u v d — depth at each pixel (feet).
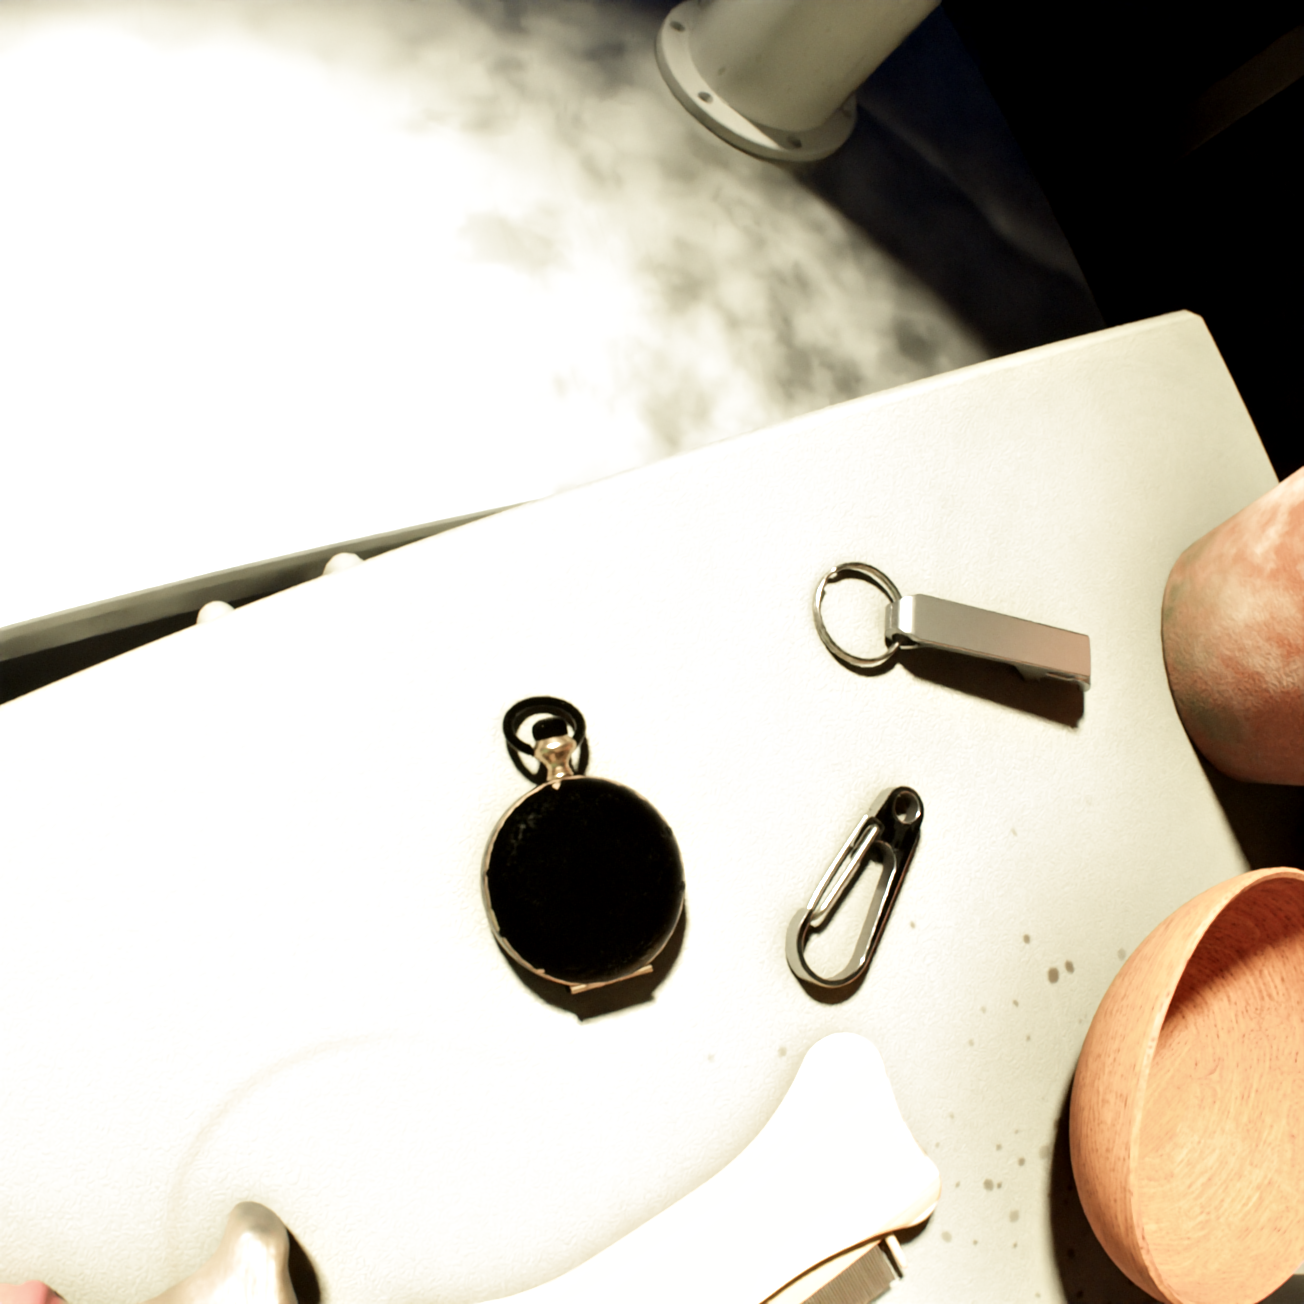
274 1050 0.585
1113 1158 0.645
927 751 0.838
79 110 1.205
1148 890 0.920
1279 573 0.828
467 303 1.406
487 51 1.519
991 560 0.914
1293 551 0.814
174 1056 0.557
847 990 0.760
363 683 0.661
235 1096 0.567
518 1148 0.634
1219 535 0.958
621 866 0.661
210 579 1.199
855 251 1.745
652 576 0.766
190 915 0.582
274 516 1.232
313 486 1.261
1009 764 0.873
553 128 1.536
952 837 0.831
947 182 1.910
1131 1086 0.650
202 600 1.296
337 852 0.631
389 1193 0.591
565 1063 0.661
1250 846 1.005
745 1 1.486
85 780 0.571
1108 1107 0.665
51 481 1.115
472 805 0.675
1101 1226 0.663
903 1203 0.696
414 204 1.404
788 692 0.793
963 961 0.811
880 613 0.847
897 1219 0.692
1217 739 0.950
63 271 1.163
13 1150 0.495
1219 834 0.983
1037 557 0.941
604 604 0.745
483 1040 0.642
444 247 1.409
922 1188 0.706
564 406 1.435
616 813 0.670
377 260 1.361
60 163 1.181
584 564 0.745
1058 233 2.033
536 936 0.632
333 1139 0.586
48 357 1.137
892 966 0.781
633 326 1.512
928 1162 0.713
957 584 0.890
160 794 0.590
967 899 0.825
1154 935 0.751
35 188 1.160
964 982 0.807
